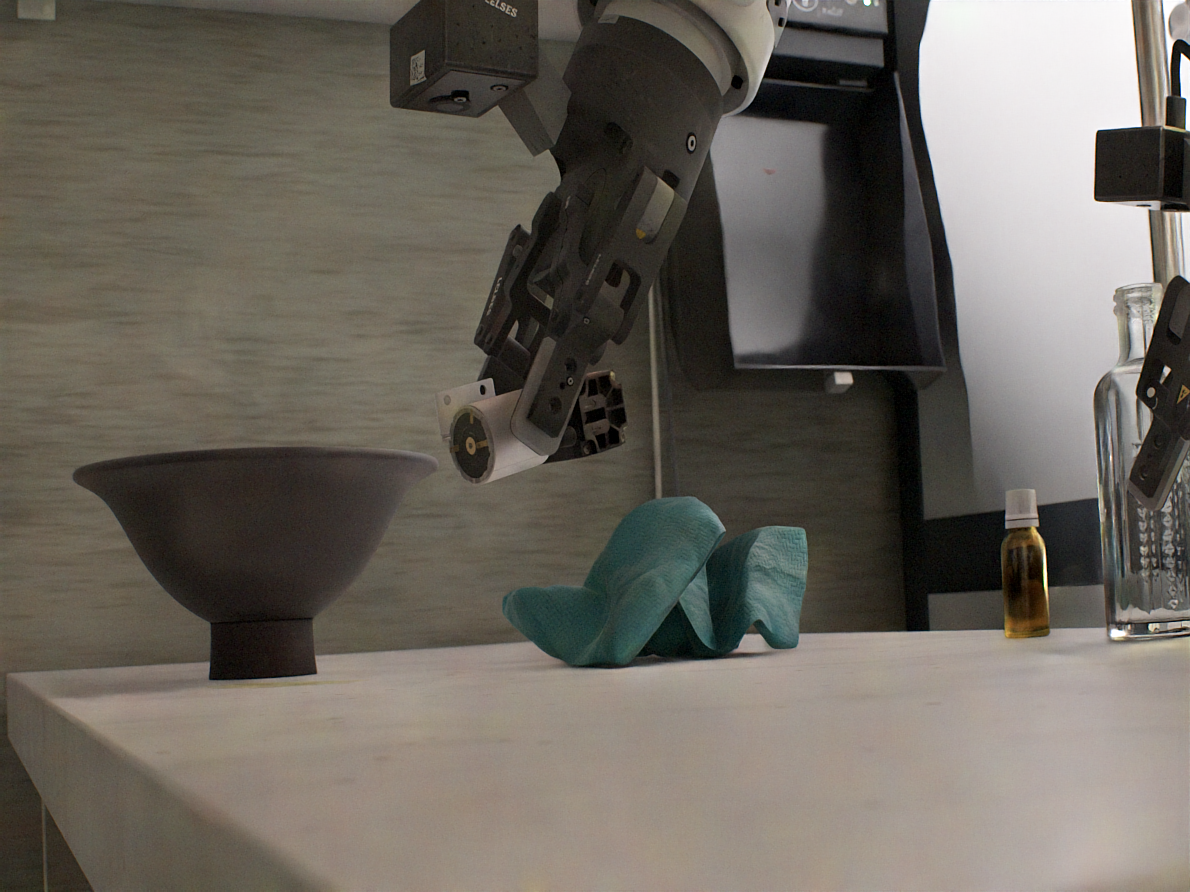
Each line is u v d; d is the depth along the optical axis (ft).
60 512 5.269
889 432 6.681
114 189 5.438
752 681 2.238
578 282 2.194
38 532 5.233
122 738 1.755
